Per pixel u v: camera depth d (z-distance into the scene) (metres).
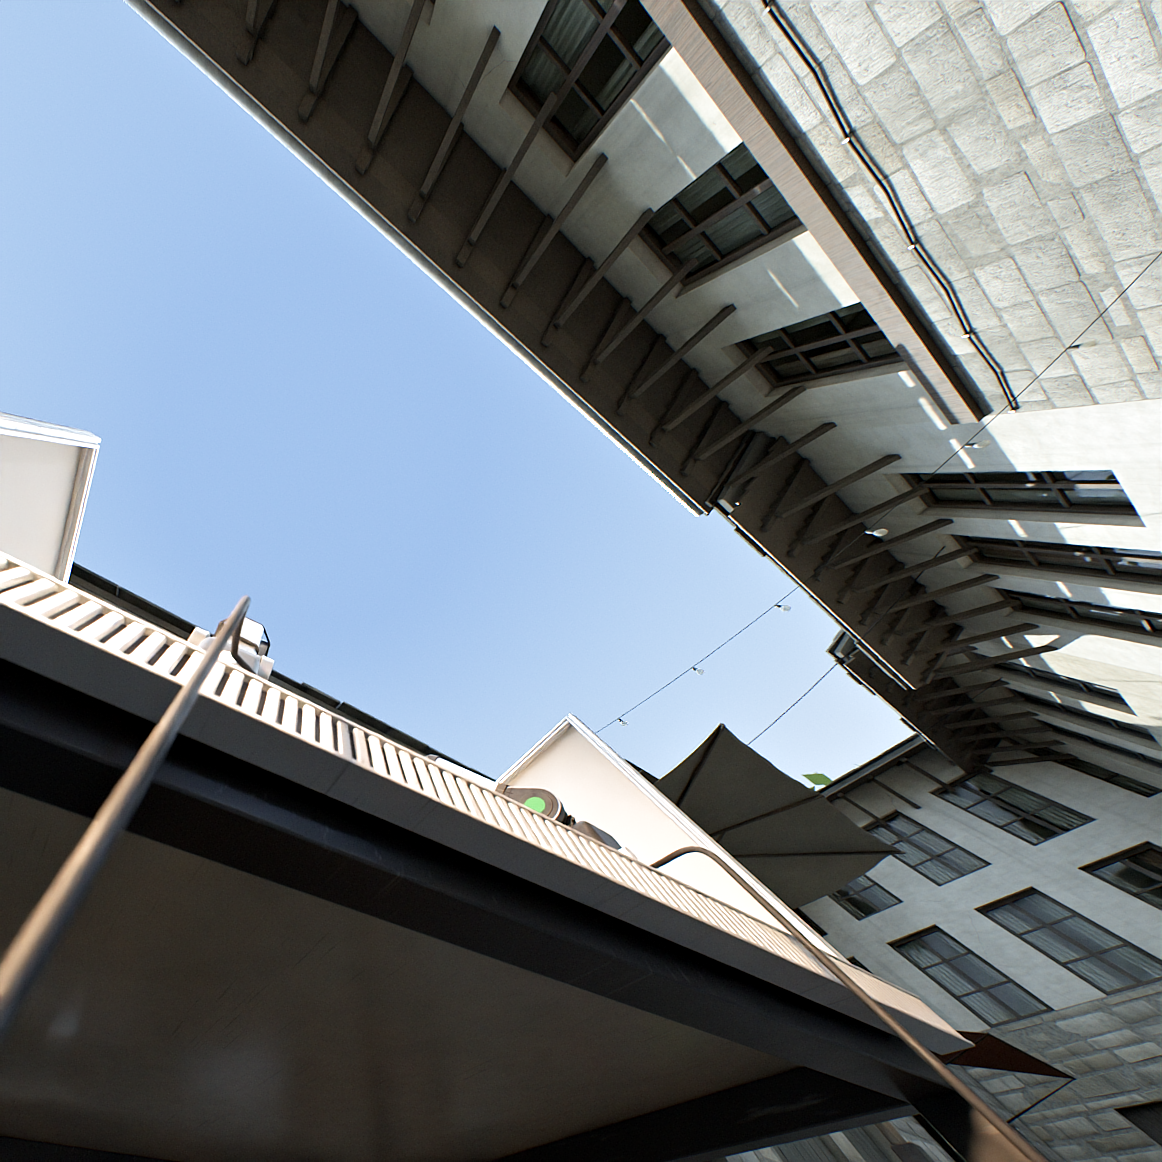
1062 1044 5.434
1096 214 1.850
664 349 3.939
